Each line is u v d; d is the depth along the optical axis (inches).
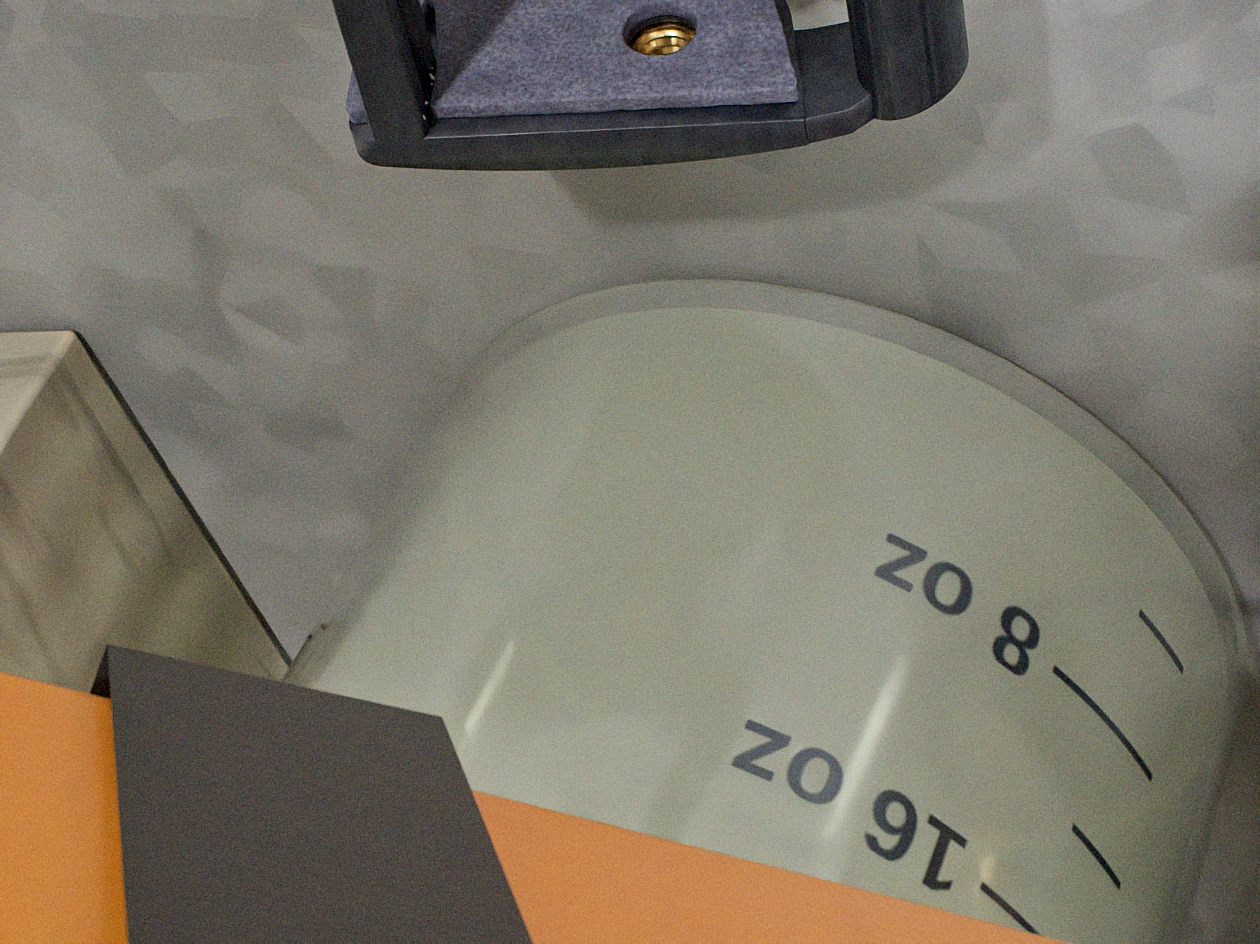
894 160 15.09
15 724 3.11
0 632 17.59
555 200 16.04
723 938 3.02
